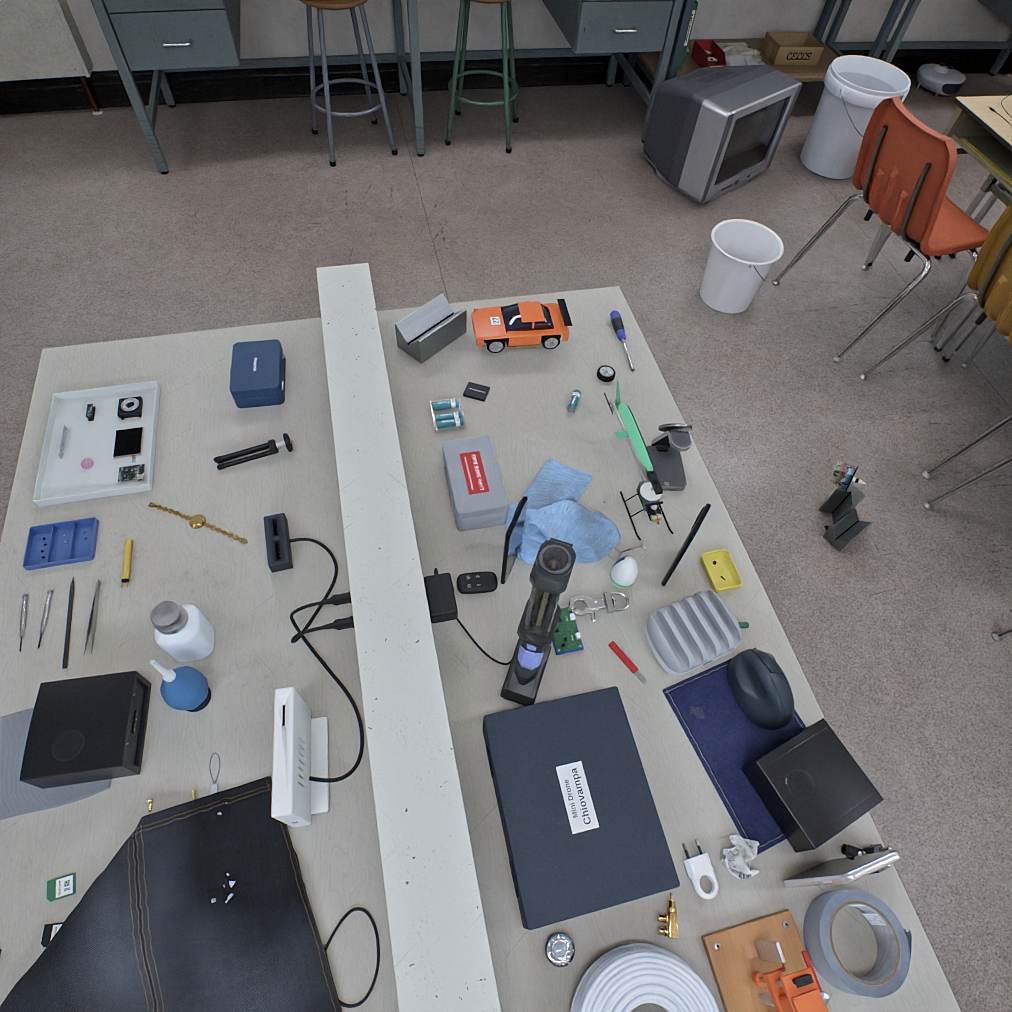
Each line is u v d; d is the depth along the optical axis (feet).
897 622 6.181
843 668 5.887
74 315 7.650
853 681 5.825
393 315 4.424
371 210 9.167
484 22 10.534
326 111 9.138
